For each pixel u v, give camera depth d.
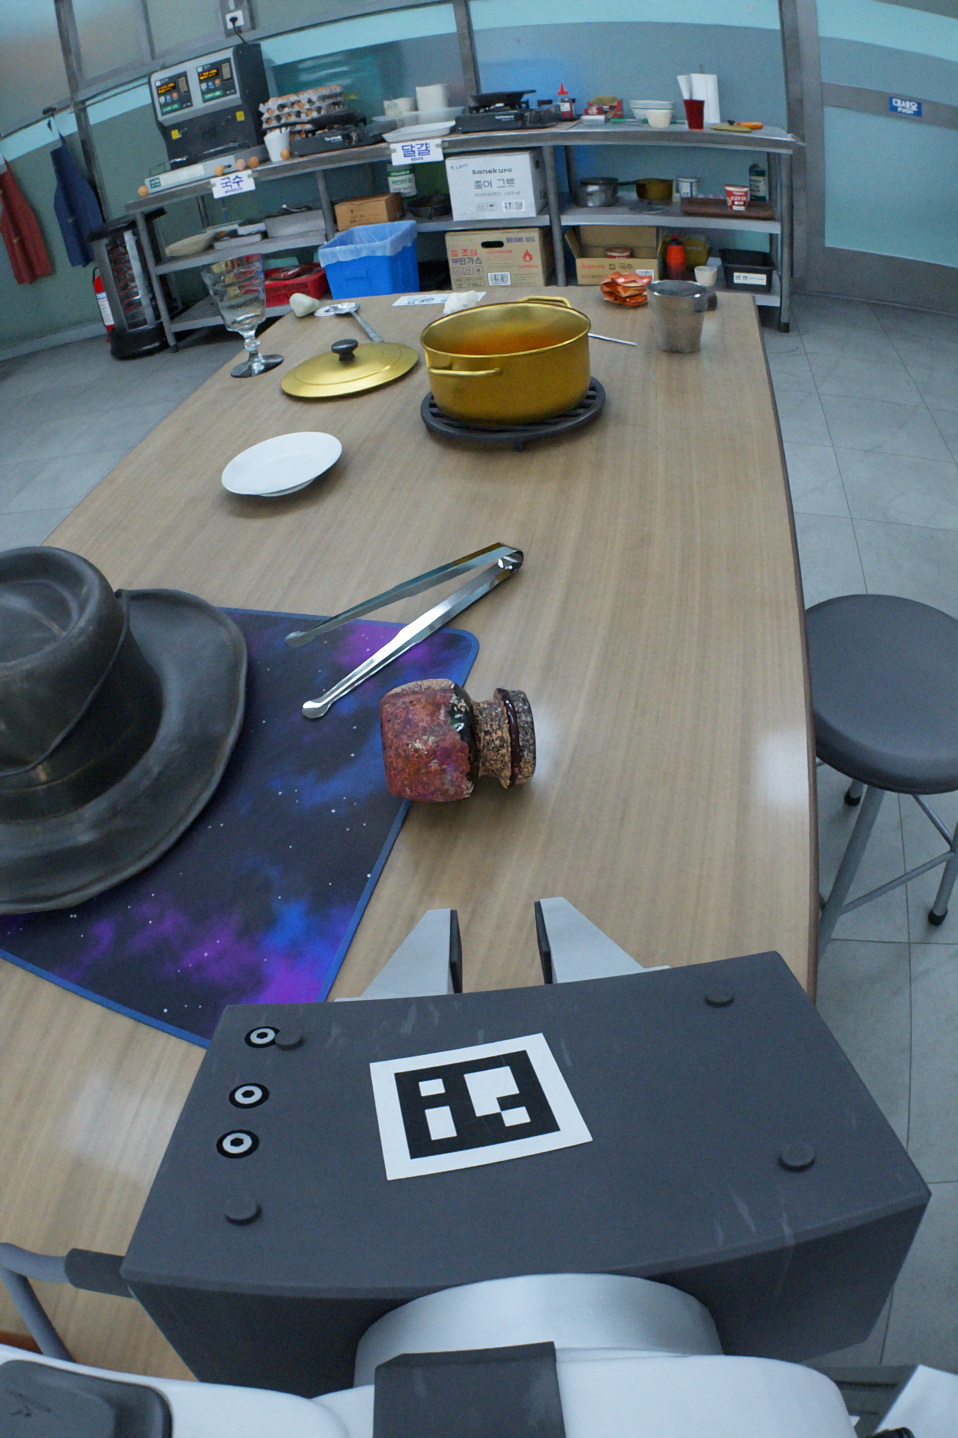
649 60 4.628
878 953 1.143
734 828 0.445
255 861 0.464
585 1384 0.063
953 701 0.863
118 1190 0.325
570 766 0.491
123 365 3.596
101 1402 0.064
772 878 0.419
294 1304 0.098
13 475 2.846
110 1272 0.116
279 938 0.426
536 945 0.410
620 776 0.481
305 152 2.758
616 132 2.452
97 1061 0.378
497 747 0.454
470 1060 0.154
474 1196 0.117
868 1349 0.711
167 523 0.760
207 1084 0.149
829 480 2.084
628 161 5.328
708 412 0.797
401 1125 0.136
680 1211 0.108
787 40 2.380
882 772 0.820
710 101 2.518
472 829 0.467
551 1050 0.156
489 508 0.700
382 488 0.747
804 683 0.517
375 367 0.929
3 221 3.634
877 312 3.107
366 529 0.699
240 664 0.560
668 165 5.354
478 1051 0.157
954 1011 1.046
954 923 1.151
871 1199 0.101
